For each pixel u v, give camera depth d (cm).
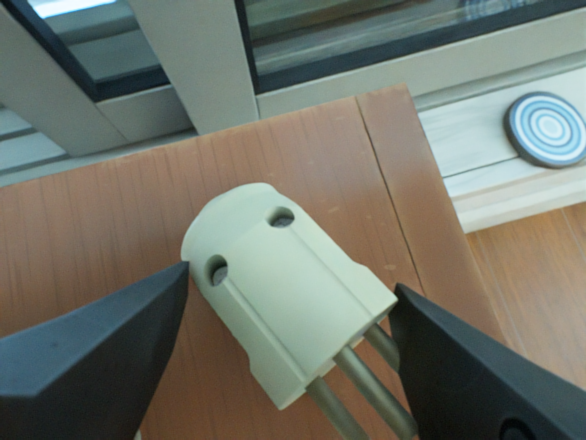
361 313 8.7
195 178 13.4
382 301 9.1
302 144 13.6
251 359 9.3
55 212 13.2
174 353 12.0
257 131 13.7
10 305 12.5
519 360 7.2
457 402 7.6
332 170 13.3
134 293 8.0
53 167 42.7
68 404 5.6
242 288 9.2
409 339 9.4
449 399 7.8
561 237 77.4
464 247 12.6
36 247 13.0
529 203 65.3
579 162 40.9
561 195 66.1
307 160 13.4
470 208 63.3
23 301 12.6
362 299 8.9
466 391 7.3
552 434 5.6
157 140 43.1
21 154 43.1
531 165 42.1
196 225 10.2
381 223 12.8
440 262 12.5
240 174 13.4
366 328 9.6
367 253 12.6
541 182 58.8
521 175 41.9
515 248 77.1
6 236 13.1
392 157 13.3
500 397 6.5
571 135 41.4
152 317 8.0
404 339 9.7
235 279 9.3
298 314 8.7
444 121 43.5
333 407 9.7
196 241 10.1
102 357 6.3
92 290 12.6
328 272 9.2
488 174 42.0
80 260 12.8
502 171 42.0
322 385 9.9
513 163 42.2
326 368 10.2
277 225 10.6
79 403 5.9
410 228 12.8
